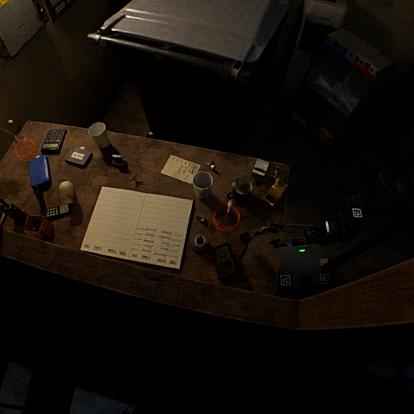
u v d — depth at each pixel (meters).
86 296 1.629
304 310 0.594
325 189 2.050
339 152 2.220
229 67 1.019
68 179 1.131
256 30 1.095
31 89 1.352
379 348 0.578
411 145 1.991
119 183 1.133
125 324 1.572
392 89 2.400
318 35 1.922
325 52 1.808
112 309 1.606
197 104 1.408
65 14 1.416
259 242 1.048
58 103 1.632
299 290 1.670
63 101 1.679
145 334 1.554
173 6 1.161
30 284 1.633
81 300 1.616
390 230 0.979
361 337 0.510
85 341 1.511
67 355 1.465
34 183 1.077
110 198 1.085
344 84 1.910
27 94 1.333
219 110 1.399
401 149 2.138
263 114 2.359
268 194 1.103
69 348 1.484
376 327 0.322
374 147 2.276
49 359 1.444
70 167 1.158
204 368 1.487
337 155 2.205
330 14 1.654
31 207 1.065
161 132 1.794
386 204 0.839
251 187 1.083
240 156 1.219
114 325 1.565
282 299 0.649
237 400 1.413
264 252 1.031
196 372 1.475
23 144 1.208
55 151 1.181
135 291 0.642
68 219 1.051
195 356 1.515
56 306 1.587
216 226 1.068
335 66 1.890
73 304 1.601
